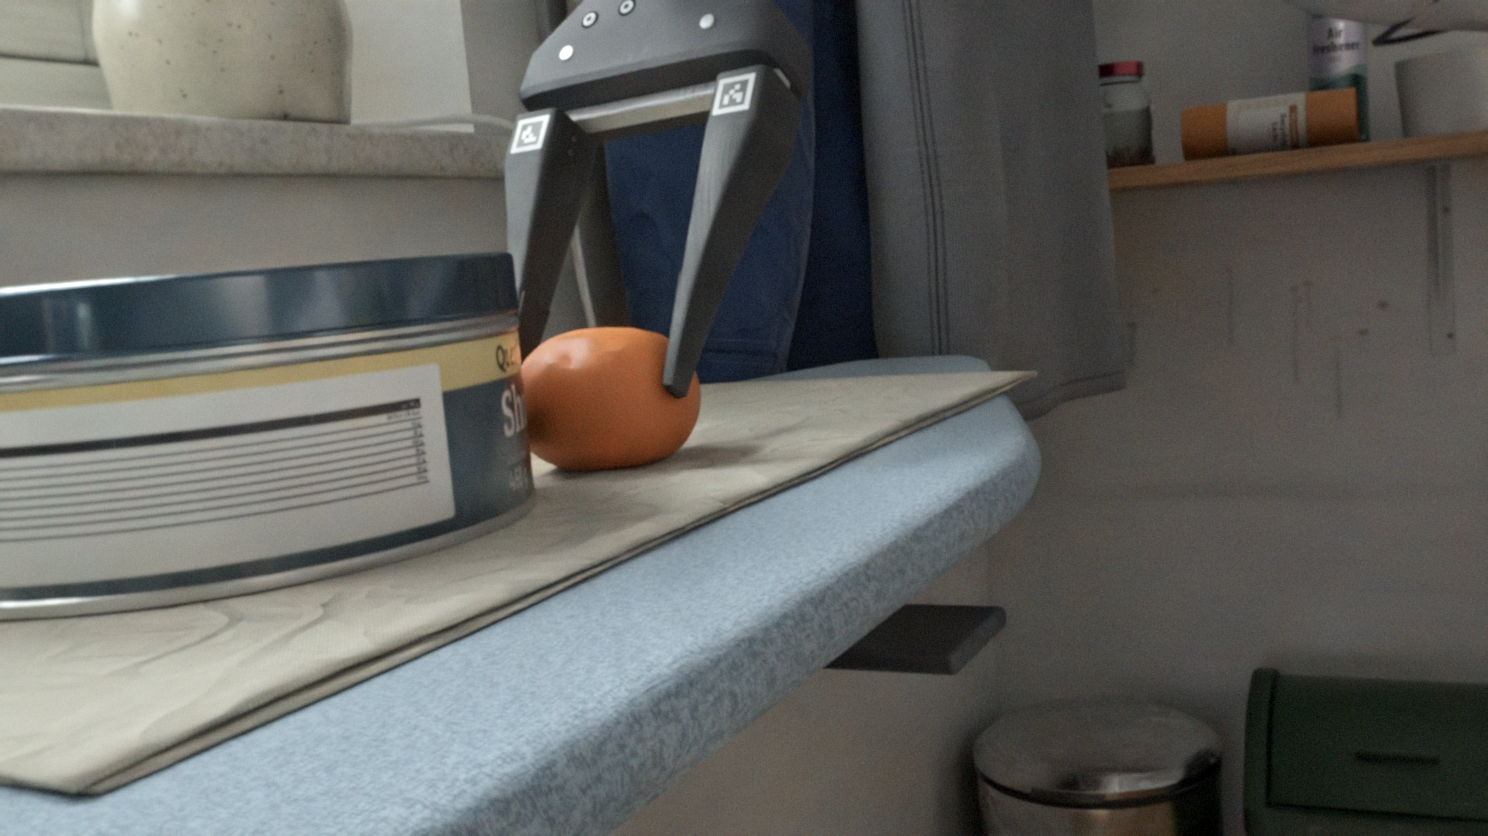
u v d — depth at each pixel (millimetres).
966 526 417
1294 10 1514
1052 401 1142
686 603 312
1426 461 1524
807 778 1245
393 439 368
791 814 1213
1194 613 1652
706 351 873
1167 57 1575
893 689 1443
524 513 421
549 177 550
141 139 593
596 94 556
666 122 566
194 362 338
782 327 898
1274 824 1366
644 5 547
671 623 296
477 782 217
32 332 331
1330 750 1379
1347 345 1540
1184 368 1616
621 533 379
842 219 967
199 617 328
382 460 366
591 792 232
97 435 335
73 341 331
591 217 952
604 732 241
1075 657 1720
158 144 601
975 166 874
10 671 290
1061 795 1431
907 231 897
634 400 483
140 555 339
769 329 885
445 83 842
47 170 558
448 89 842
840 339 982
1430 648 1549
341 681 269
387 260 366
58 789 221
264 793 216
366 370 362
